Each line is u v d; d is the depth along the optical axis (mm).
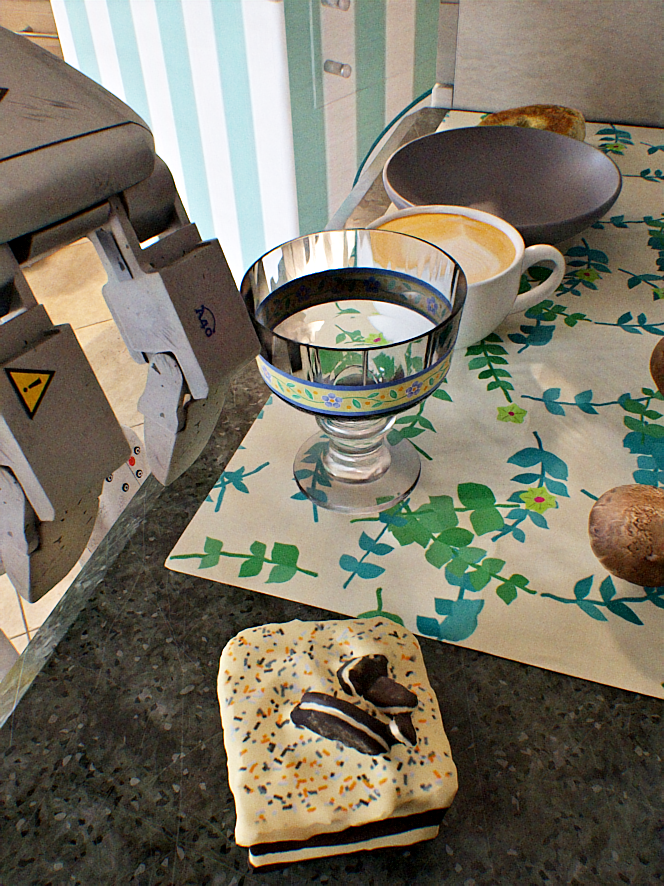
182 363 218
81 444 184
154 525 415
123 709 340
